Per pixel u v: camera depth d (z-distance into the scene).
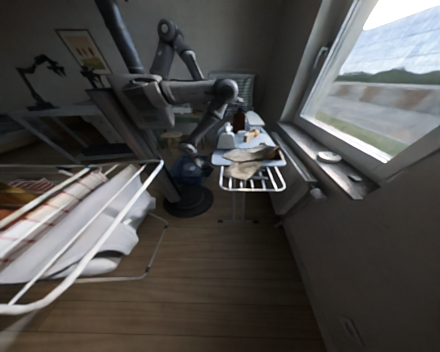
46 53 1.718
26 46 1.667
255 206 1.390
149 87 0.407
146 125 0.601
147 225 1.210
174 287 0.853
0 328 0.713
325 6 0.778
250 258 0.991
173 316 0.750
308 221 0.850
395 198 0.411
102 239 0.272
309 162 0.853
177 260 0.979
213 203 1.422
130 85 0.399
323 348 0.662
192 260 0.979
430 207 0.340
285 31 1.280
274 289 0.846
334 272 0.637
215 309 0.773
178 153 2.354
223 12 1.421
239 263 0.964
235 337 0.690
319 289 0.736
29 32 1.567
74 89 2.058
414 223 0.368
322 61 0.911
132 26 1.514
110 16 0.401
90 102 1.817
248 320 0.738
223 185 1.659
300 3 1.010
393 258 0.413
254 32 1.536
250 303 0.794
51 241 0.288
